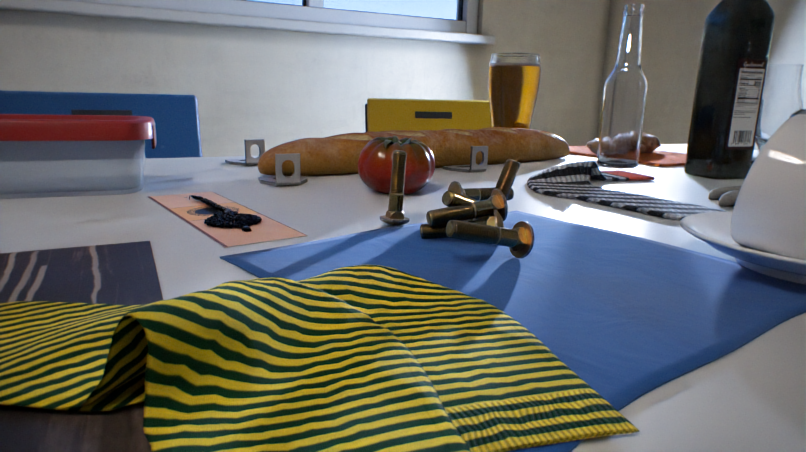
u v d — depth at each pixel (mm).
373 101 1678
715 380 209
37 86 1509
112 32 1558
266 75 1760
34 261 323
